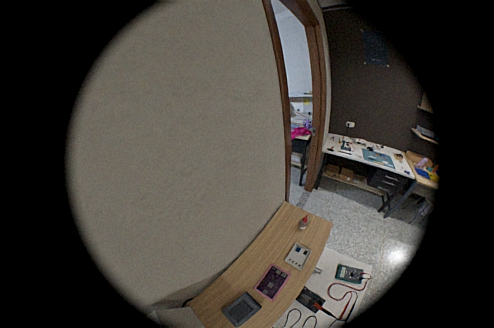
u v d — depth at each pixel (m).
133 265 0.071
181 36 0.064
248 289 0.196
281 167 0.347
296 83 1.361
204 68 0.103
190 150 0.126
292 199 1.534
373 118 0.878
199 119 0.123
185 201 0.135
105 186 0.054
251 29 0.118
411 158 0.532
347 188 1.386
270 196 0.347
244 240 0.306
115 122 0.054
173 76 0.082
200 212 0.159
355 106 0.986
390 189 0.683
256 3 0.091
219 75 0.120
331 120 1.334
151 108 0.078
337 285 0.245
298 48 0.993
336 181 1.564
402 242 0.414
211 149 0.149
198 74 0.101
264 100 0.202
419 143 0.460
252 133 0.203
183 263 0.146
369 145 0.991
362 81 0.750
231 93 0.144
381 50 0.360
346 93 0.981
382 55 0.389
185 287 0.156
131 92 0.057
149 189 0.095
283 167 0.361
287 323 0.165
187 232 0.146
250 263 0.264
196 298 0.167
